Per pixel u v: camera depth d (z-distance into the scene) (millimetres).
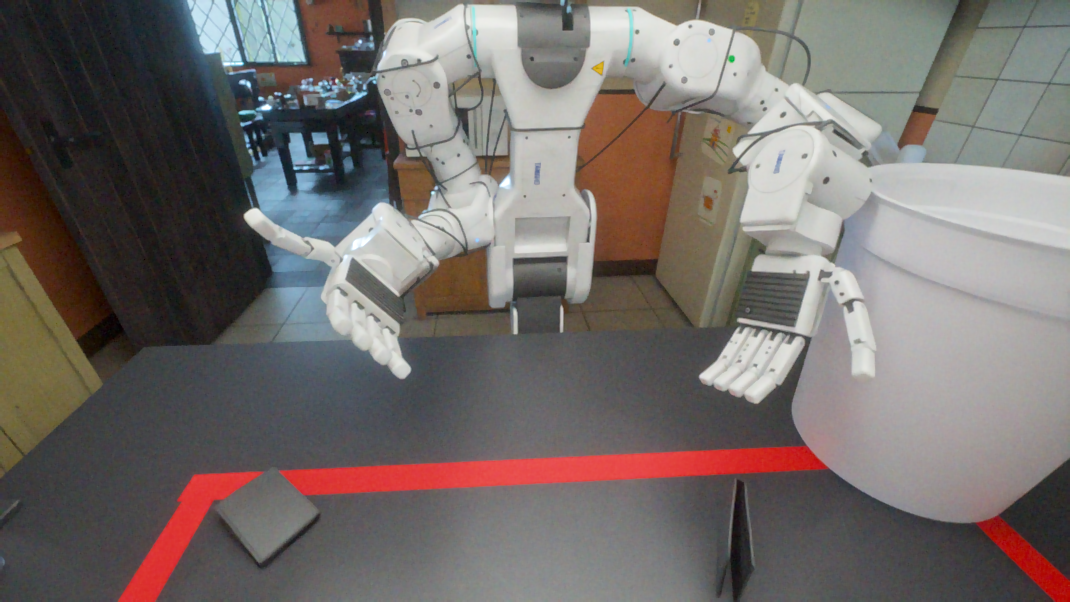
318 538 514
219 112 2256
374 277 459
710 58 663
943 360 442
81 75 1472
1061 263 356
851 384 535
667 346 840
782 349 444
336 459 611
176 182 1890
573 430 658
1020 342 396
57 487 571
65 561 490
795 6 1473
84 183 1481
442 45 646
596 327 2256
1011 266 377
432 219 717
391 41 675
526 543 510
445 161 805
